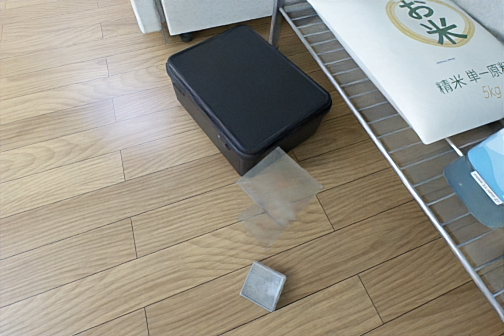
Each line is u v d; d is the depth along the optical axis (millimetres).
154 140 546
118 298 403
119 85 620
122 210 471
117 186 493
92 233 450
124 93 608
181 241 447
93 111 579
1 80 617
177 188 495
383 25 444
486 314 406
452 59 403
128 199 481
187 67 508
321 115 476
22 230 449
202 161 525
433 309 407
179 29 629
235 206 480
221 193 492
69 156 522
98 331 382
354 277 427
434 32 436
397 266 437
